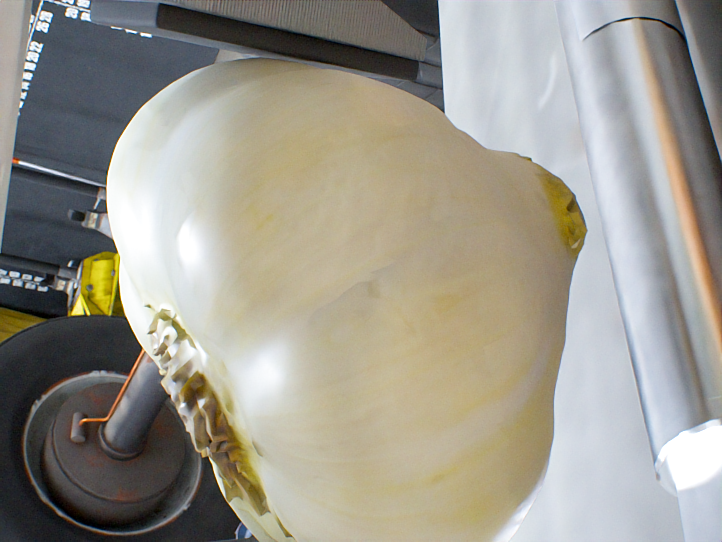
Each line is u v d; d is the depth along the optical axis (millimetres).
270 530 135
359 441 114
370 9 141
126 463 3525
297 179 116
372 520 118
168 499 3683
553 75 347
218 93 129
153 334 133
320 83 121
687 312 225
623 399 285
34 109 5600
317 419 115
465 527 119
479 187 124
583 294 309
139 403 3355
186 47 5358
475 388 114
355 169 116
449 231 118
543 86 351
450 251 117
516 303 118
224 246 117
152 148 130
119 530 3599
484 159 130
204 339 123
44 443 3574
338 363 113
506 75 373
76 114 5623
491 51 386
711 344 220
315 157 116
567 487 298
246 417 122
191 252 119
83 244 6234
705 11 288
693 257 231
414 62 148
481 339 115
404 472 116
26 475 3475
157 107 132
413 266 115
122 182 132
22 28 90
